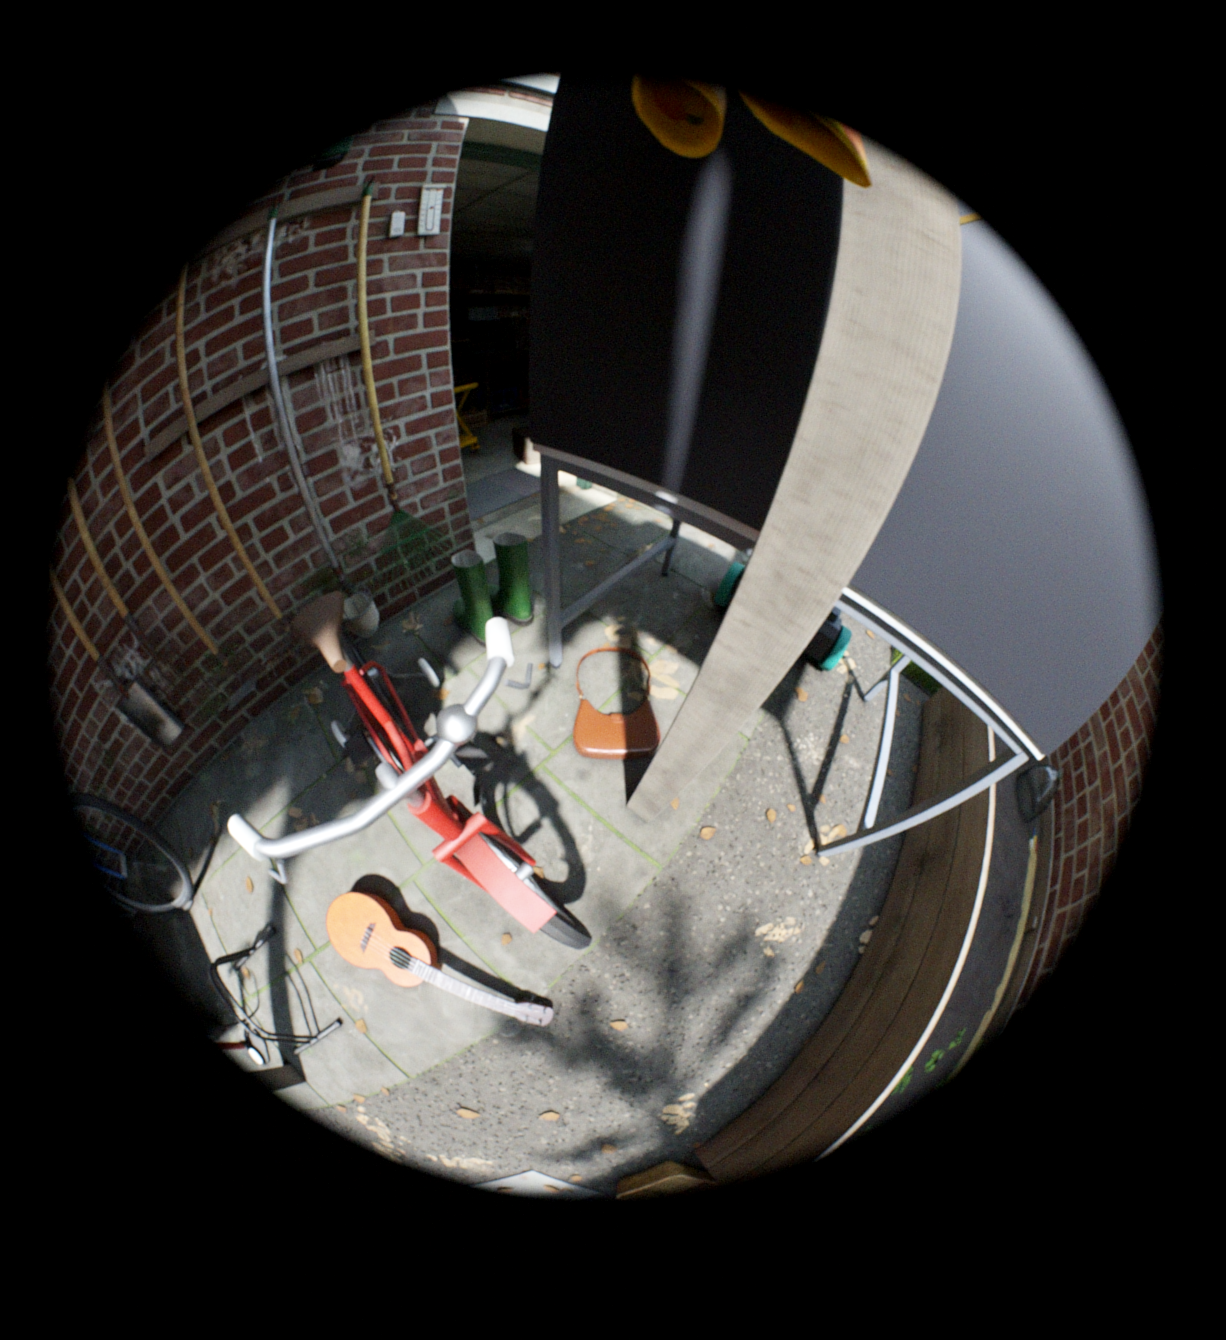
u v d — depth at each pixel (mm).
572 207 223
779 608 261
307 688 984
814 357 240
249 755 744
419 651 1154
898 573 310
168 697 429
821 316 201
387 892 613
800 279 182
